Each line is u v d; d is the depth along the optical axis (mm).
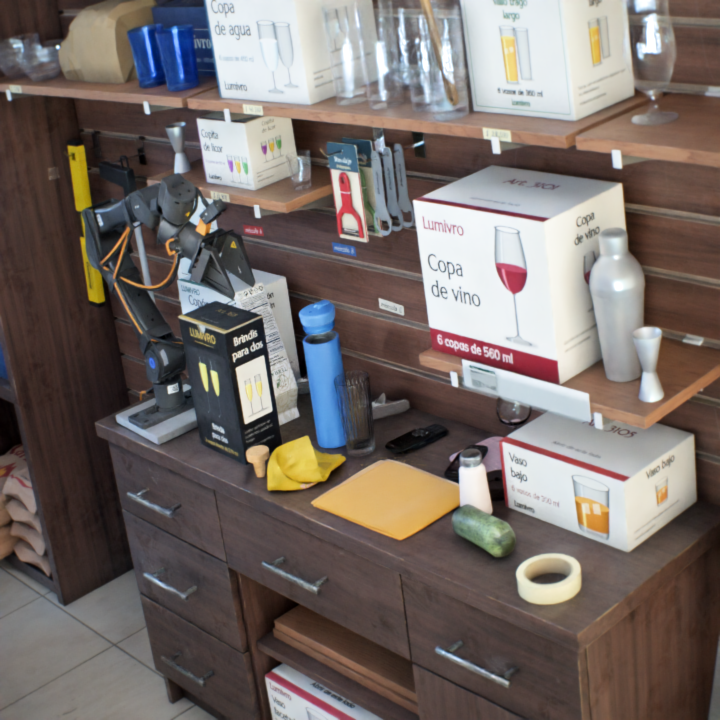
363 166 2698
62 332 3709
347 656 2761
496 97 2198
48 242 3638
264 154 2811
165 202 2756
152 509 3051
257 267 3195
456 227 2291
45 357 3686
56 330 3696
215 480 2763
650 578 2173
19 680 3532
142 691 3408
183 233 2785
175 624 3141
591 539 2309
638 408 2097
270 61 2538
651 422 2080
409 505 2501
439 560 2330
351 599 2543
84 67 3109
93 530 3872
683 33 2104
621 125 2018
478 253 2270
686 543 2245
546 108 2123
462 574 2278
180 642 3151
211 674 3066
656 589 2189
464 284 2321
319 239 2982
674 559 2211
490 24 2156
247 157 2792
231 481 2728
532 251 2172
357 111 2382
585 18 2066
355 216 2686
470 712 2364
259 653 2950
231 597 2895
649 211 2282
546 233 2141
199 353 2799
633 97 2161
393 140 2703
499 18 2137
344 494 2578
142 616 3737
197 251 2755
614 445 2333
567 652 2120
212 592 2953
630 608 2148
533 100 2138
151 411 3029
